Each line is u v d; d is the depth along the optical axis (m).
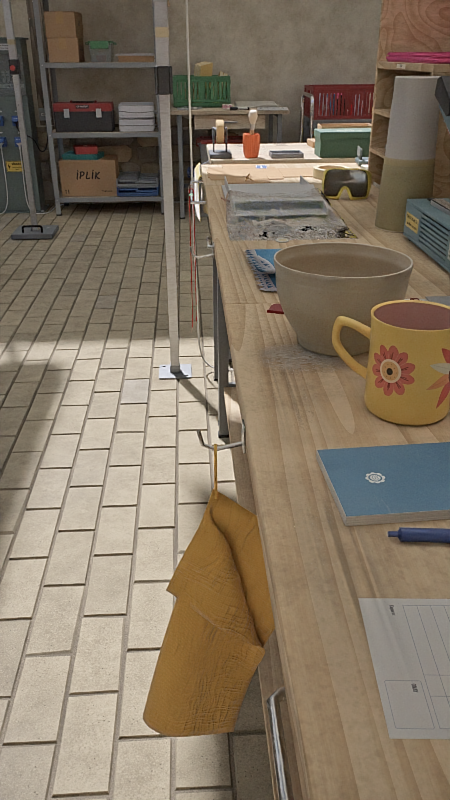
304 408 0.708
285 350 0.846
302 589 0.470
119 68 5.122
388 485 0.566
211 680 0.824
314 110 4.885
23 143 4.304
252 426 0.675
